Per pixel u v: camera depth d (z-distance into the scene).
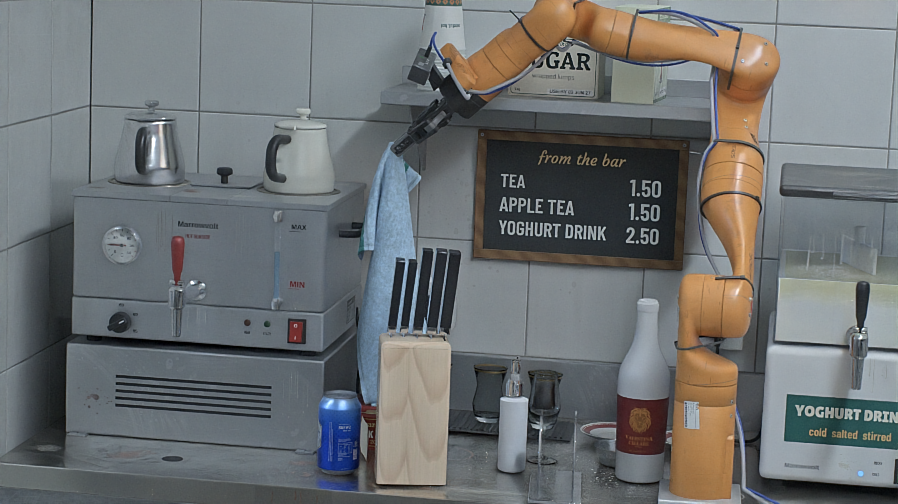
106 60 3.787
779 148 3.617
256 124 3.759
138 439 3.462
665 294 3.685
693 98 3.605
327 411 3.269
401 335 3.252
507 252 3.702
